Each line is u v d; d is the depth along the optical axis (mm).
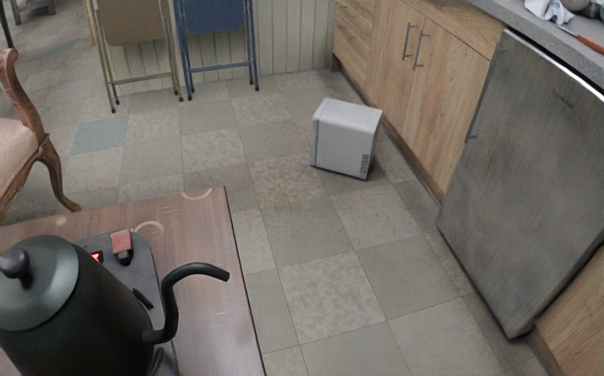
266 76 2411
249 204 1581
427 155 1523
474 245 1244
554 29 811
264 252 1405
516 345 1139
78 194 1584
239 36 2192
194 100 2176
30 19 3578
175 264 455
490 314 1229
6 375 323
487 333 1176
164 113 2069
